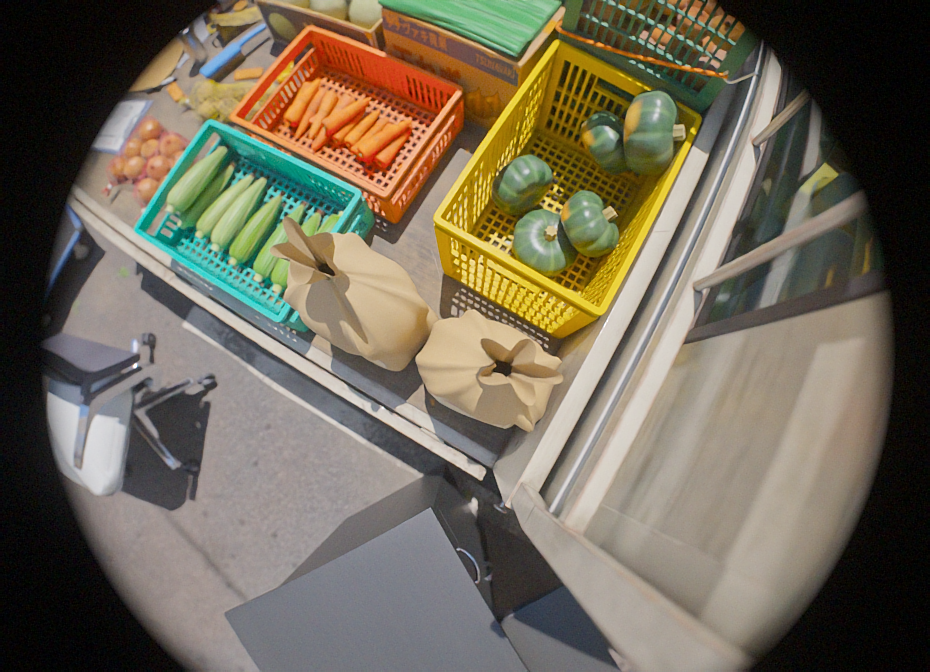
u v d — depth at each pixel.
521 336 0.637
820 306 0.250
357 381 0.961
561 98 0.877
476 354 0.580
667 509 0.312
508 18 0.778
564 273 0.988
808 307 0.263
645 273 0.673
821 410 0.210
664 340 0.408
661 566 0.275
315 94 1.040
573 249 0.892
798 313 0.273
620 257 0.749
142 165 0.994
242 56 1.063
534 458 0.633
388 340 0.676
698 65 0.659
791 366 0.257
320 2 0.976
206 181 0.923
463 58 0.828
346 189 0.861
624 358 0.633
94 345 1.193
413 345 0.776
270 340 0.997
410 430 0.968
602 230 0.799
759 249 0.307
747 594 0.189
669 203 0.691
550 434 0.638
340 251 0.611
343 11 1.017
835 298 0.236
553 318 0.839
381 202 0.898
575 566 0.307
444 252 0.821
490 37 0.756
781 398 0.251
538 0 0.785
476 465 0.958
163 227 0.925
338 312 0.603
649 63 0.710
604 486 0.389
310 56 0.990
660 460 0.366
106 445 1.127
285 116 0.970
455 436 0.944
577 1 0.643
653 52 0.670
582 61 0.748
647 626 0.191
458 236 0.686
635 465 0.408
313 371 0.986
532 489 0.605
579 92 0.885
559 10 0.792
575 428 0.677
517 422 0.624
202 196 0.947
